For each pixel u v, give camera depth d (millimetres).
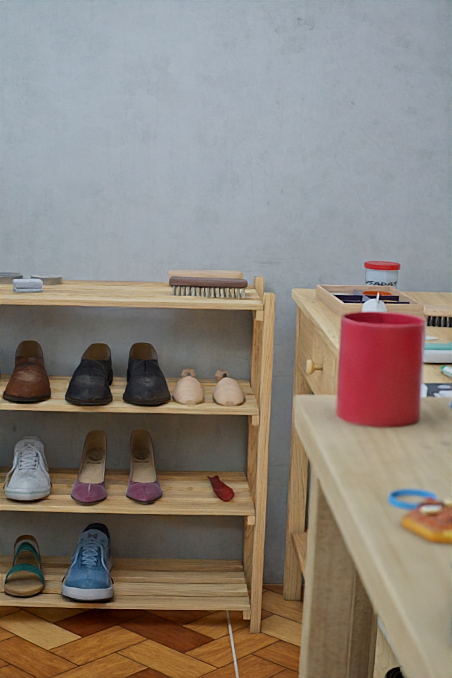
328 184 2839
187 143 2804
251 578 2964
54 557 2953
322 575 1237
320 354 2432
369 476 979
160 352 2893
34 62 2750
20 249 2830
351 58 2786
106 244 2838
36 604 2681
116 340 2882
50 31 2739
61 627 2710
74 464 2934
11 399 2590
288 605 2883
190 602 2711
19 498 2632
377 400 1128
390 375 1123
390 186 2847
